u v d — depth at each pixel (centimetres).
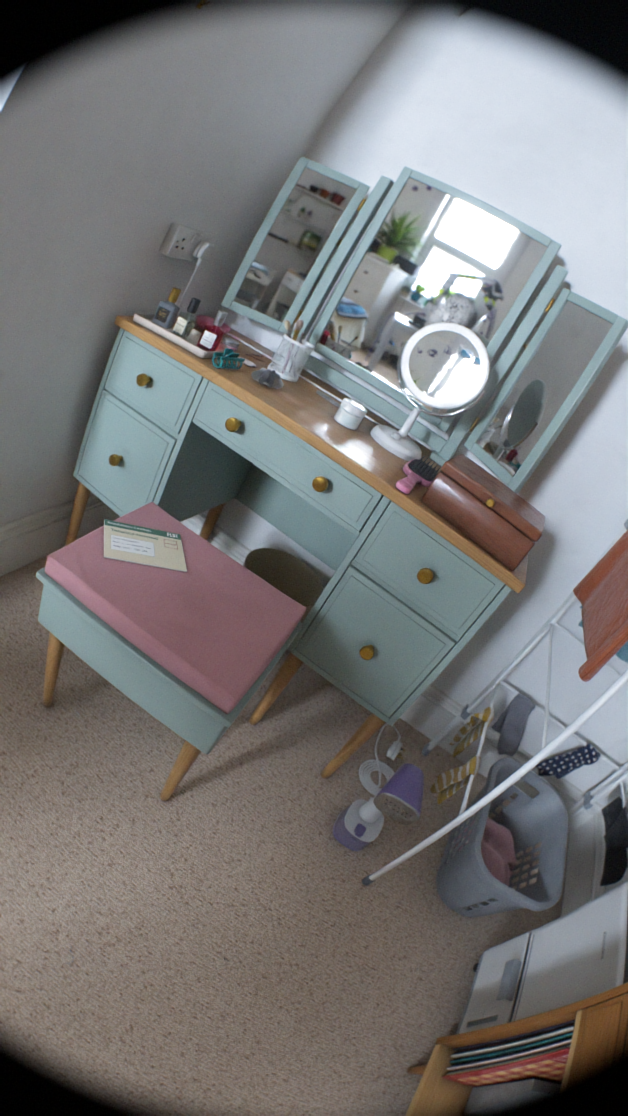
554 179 93.3
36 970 59.2
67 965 63.3
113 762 104.8
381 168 109.4
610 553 105.5
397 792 101.6
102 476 123.1
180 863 93.3
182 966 74.3
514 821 135.0
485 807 113.8
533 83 81.6
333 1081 62.2
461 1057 61.2
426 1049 73.8
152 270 106.9
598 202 91.1
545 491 124.8
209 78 69.8
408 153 104.9
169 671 80.2
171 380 105.8
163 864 91.2
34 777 91.1
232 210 112.8
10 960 57.9
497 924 110.9
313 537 154.3
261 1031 68.2
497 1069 51.4
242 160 99.8
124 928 75.5
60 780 94.1
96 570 83.8
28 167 58.1
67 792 92.9
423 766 150.8
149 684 84.5
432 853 124.4
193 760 93.2
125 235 91.2
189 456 117.6
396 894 109.2
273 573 157.3
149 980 68.7
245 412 101.6
